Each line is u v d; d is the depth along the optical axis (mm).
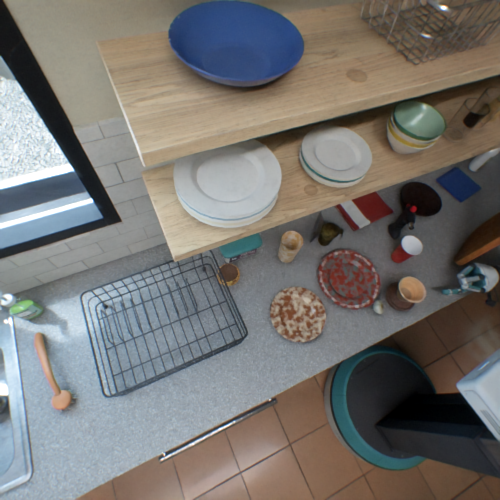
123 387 917
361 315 1091
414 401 1537
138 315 1016
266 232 1205
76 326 981
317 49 559
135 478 1550
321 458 1667
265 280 1115
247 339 1016
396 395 1600
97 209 909
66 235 893
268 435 1692
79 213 898
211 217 694
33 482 801
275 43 514
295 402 1780
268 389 954
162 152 425
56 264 973
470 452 980
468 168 1475
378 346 1760
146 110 448
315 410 1771
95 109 622
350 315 1087
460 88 1094
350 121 958
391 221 1288
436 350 1997
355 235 1239
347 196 824
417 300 1041
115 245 1024
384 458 1471
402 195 1325
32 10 459
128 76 477
